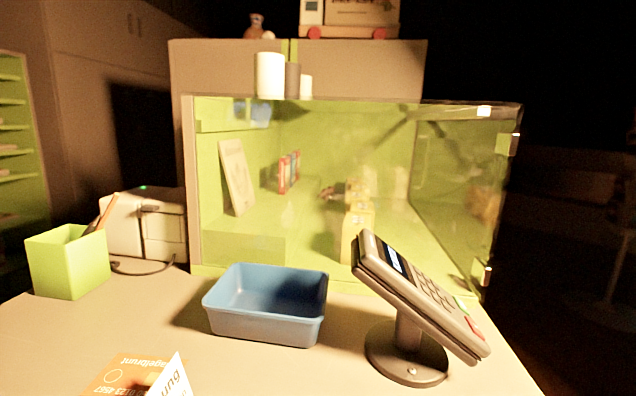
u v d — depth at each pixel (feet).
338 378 1.030
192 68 3.426
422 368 1.045
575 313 6.579
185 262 1.756
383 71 3.115
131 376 1.000
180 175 3.772
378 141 3.180
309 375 1.038
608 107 14.737
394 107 3.181
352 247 1.133
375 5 3.090
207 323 1.276
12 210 5.412
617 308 6.648
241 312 1.116
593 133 15.528
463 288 1.519
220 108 1.732
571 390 4.617
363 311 1.402
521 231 11.720
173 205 1.680
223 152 1.753
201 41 3.341
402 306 0.974
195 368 1.046
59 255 1.330
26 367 1.021
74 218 5.882
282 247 1.565
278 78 1.733
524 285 7.669
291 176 2.644
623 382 4.807
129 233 1.765
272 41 3.227
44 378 0.982
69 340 1.149
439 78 25.187
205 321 1.288
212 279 1.621
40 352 1.086
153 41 7.700
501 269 8.486
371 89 3.174
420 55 3.028
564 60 18.069
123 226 1.760
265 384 0.995
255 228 1.653
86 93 5.870
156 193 1.917
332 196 3.267
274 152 3.079
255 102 3.408
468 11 23.760
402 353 1.098
